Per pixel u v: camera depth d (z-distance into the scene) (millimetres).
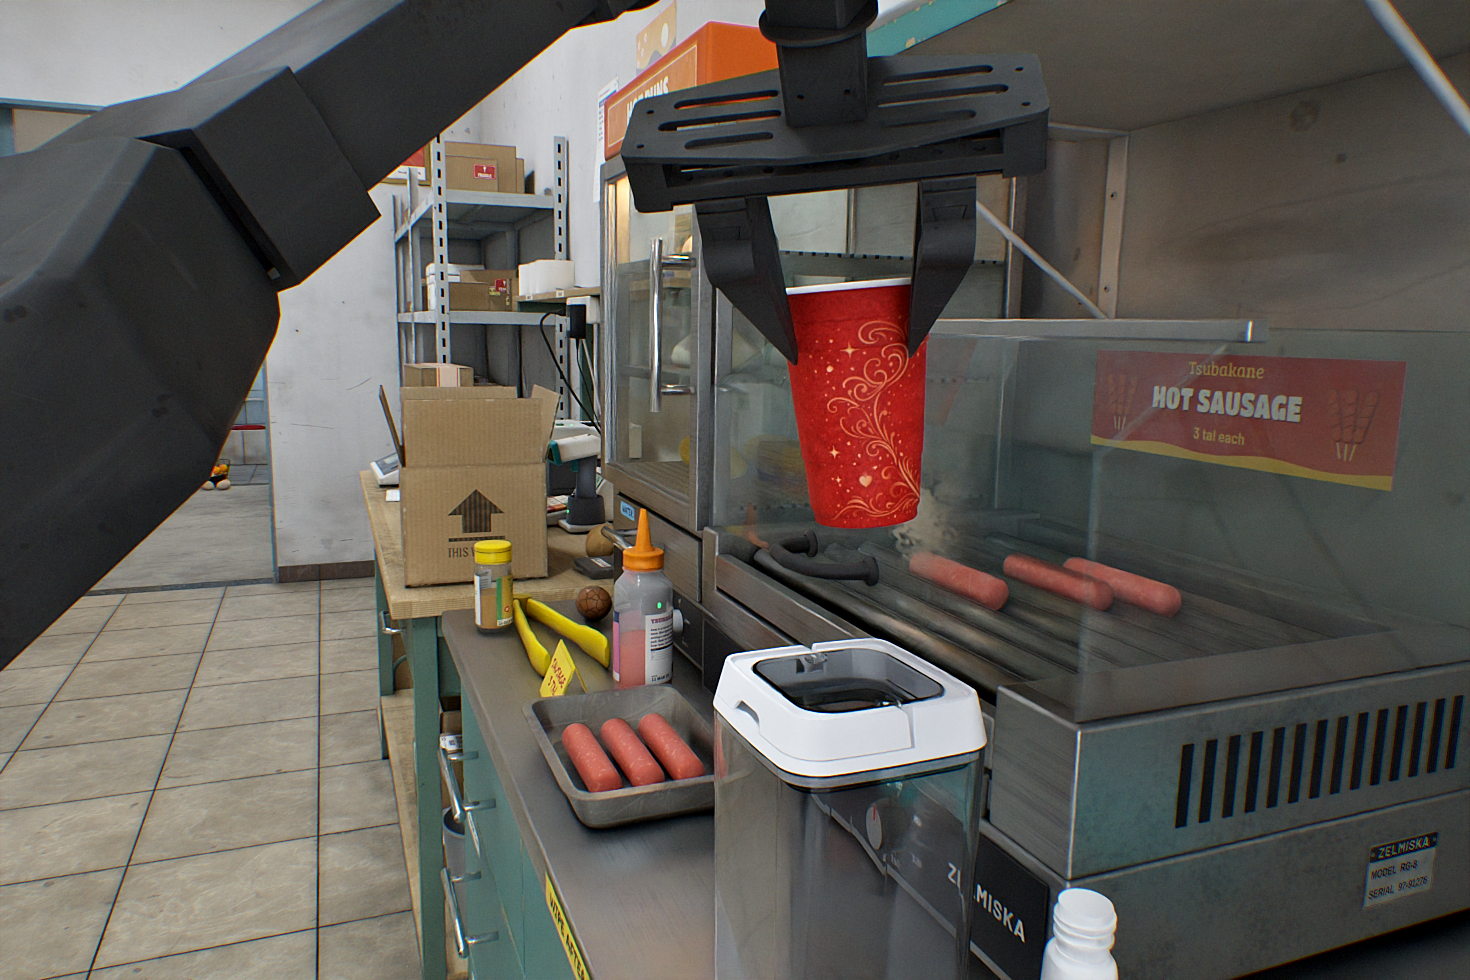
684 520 1013
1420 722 579
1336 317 789
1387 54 699
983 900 558
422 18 169
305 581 4774
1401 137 736
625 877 676
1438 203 714
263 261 150
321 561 4796
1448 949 611
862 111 349
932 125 342
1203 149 901
